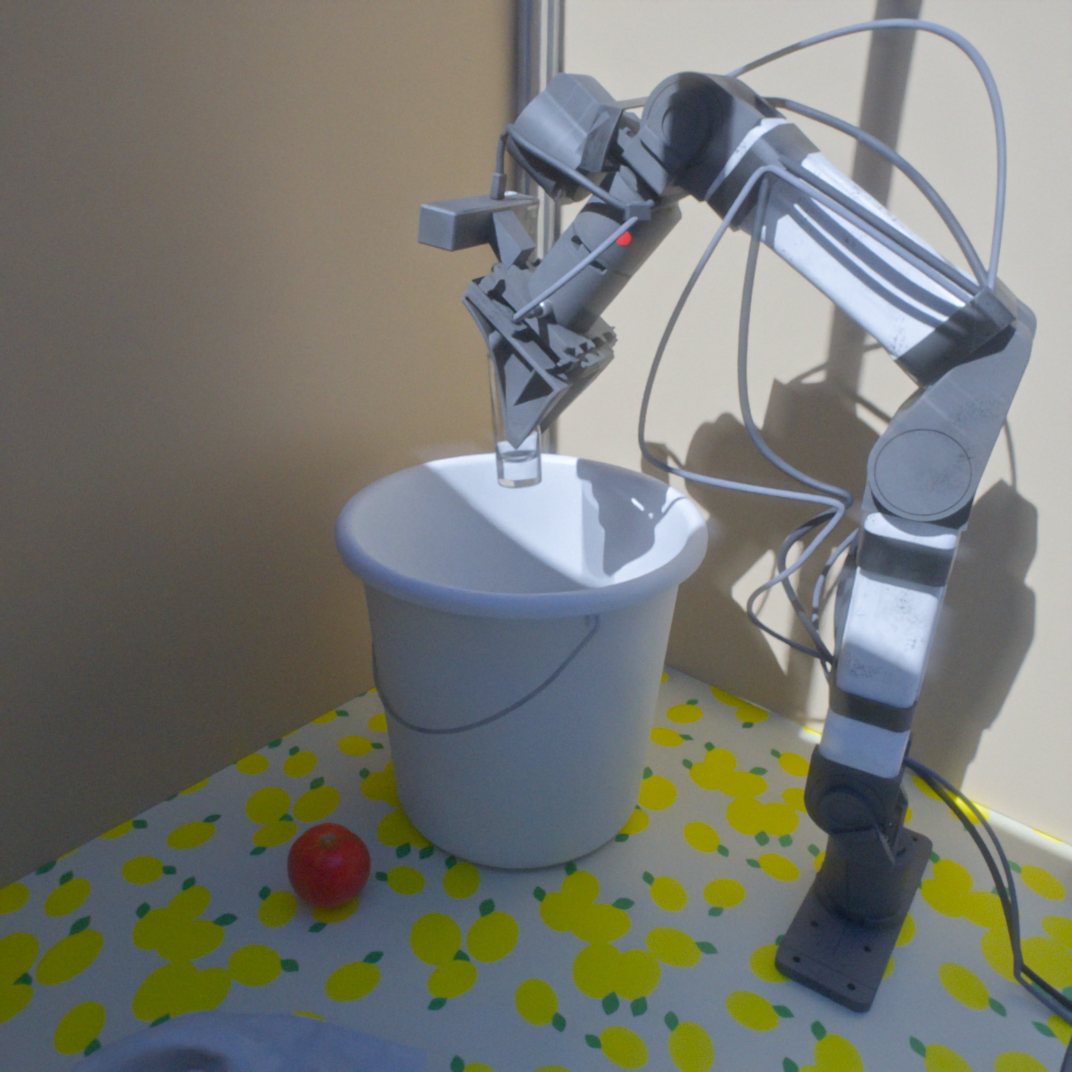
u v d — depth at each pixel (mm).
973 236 711
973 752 841
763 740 934
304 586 893
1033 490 738
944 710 847
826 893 728
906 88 710
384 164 822
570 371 718
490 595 618
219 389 764
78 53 618
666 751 916
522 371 682
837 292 559
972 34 673
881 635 626
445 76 845
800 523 886
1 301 624
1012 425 733
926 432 544
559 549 894
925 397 537
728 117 544
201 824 816
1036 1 646
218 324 746
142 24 641
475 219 645
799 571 903
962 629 812
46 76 608
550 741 695
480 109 887
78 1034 635
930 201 524
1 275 619
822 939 698
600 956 694
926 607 604
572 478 867
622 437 998
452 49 842
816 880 740
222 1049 597
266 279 767
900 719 638
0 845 737
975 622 802
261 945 700
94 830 797
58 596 712
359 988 667
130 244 676
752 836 811
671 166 558
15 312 632
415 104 829
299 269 788
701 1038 635
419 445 954
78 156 634
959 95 689
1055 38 645
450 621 649
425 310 908
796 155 539
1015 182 682
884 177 740
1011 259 698
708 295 876
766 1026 644
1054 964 697
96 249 659
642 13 834
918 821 831
